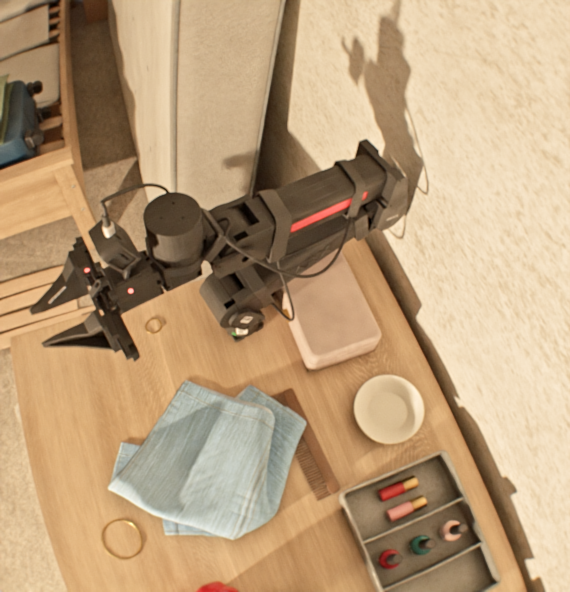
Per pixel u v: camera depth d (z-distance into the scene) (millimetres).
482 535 640
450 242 680
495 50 461
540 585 605
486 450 725
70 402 760
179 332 830
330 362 788
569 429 513
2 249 1780
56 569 1233
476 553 658
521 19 402
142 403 767
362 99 802
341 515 694
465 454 742
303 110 1093
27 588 1177
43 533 1288
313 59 943
